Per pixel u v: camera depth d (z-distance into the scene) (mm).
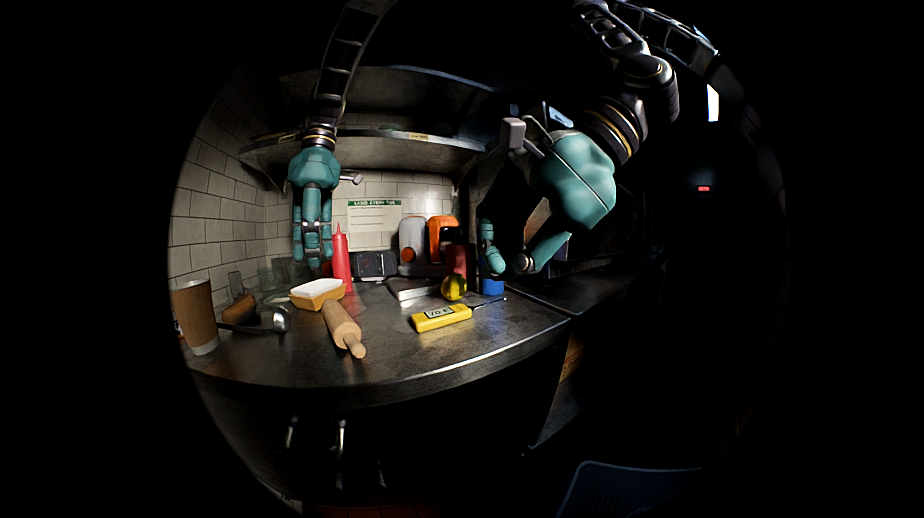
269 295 305
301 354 147
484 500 308
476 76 817
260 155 252
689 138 1112
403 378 155
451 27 607
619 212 533
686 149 1224
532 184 184
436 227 545
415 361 184
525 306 352
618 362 822
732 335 620
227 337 88
